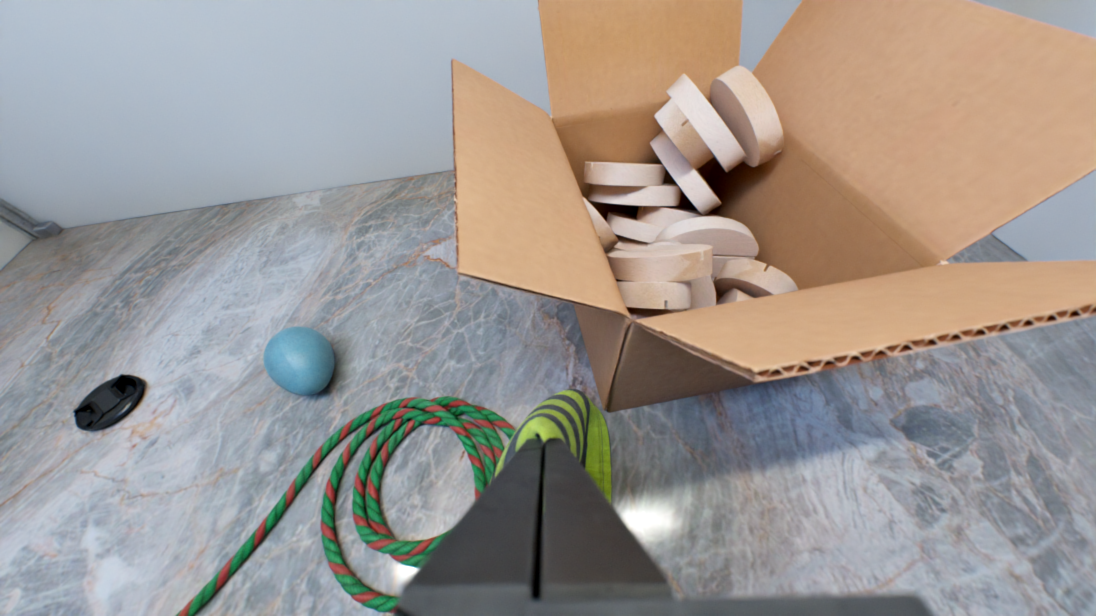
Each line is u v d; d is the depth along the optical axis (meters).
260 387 0.369
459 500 0.294
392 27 0.428
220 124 0.482
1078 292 0.117
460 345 0.385
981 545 0.254
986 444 0.294
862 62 0.258
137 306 0.450
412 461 0.315
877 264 0.252
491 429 0.316
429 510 0.290
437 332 0.397
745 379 0.320
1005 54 0.193
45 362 0.405
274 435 0.337
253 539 0.277
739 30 0.341
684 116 0.297
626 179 0.338
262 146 0.514
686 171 0.340
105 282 0.481
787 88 0.311
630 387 0.285
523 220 0.196
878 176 0.245
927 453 0.293
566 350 0.373
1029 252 0.404
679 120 0.300
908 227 0.229
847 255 0.274
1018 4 0.380
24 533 0.297
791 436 0.308
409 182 0.581
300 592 0.262
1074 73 0.171
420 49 0.451
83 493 0.314
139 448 0.337
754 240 0.341
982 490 0.274
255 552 0.280
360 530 0.271
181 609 0.260
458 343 0.387
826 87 0.281
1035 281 0.138
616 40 0.333
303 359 0.328
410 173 0.586
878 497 0.276
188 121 0.473
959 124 0.209
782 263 0.343
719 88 0.327
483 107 0.264
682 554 0.263
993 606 0.234
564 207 0.236
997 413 0.308
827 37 0.283
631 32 0.332
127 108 0.449
